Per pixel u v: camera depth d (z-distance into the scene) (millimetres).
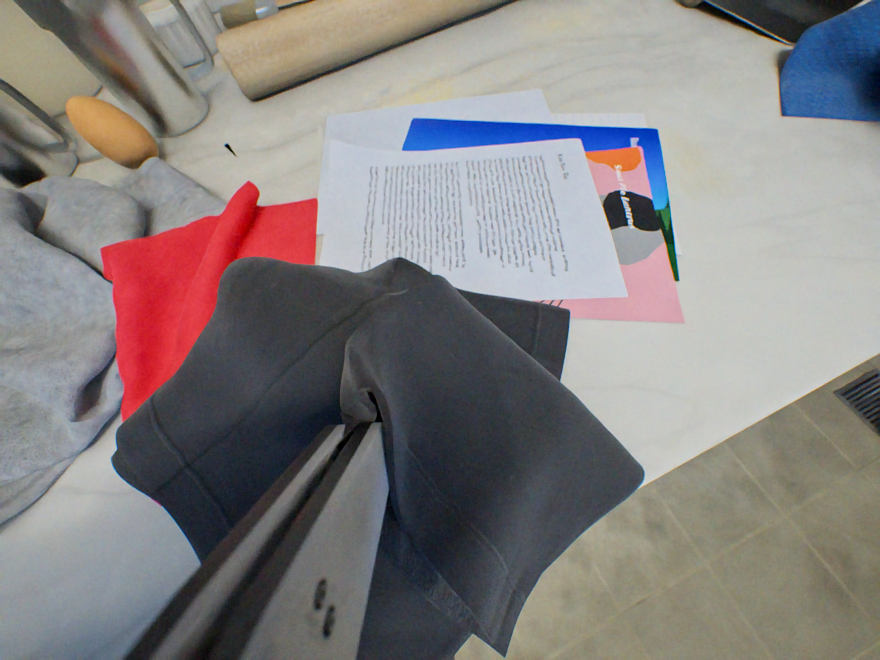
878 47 203
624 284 172
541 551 119
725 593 771
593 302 170
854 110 210
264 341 133
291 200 227
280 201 228
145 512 148
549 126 231
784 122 213
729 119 219
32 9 190
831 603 745
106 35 209
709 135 215
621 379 153
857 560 772
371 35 274
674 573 795
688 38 263
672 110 229
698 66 247
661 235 182
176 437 140
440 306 141
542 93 249
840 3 259
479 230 194
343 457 67
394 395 106
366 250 199
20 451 149
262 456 141
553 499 122
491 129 235
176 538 143
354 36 269
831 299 160
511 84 260
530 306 167
